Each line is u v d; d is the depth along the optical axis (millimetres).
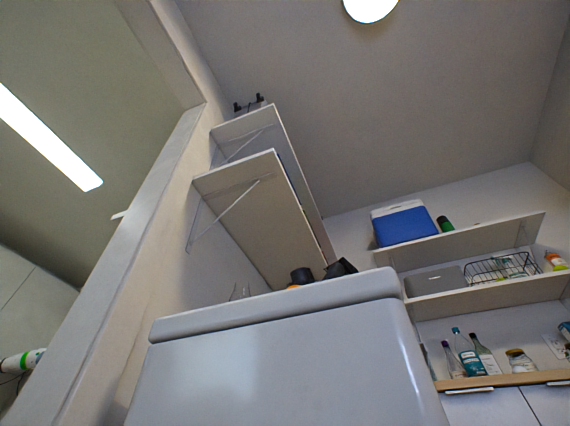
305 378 419
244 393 437
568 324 1350
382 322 433
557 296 1507
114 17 1554
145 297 710
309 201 1753
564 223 1791
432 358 1552
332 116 1953
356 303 484
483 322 1580
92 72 1743
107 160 2174
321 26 1589
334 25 1586
